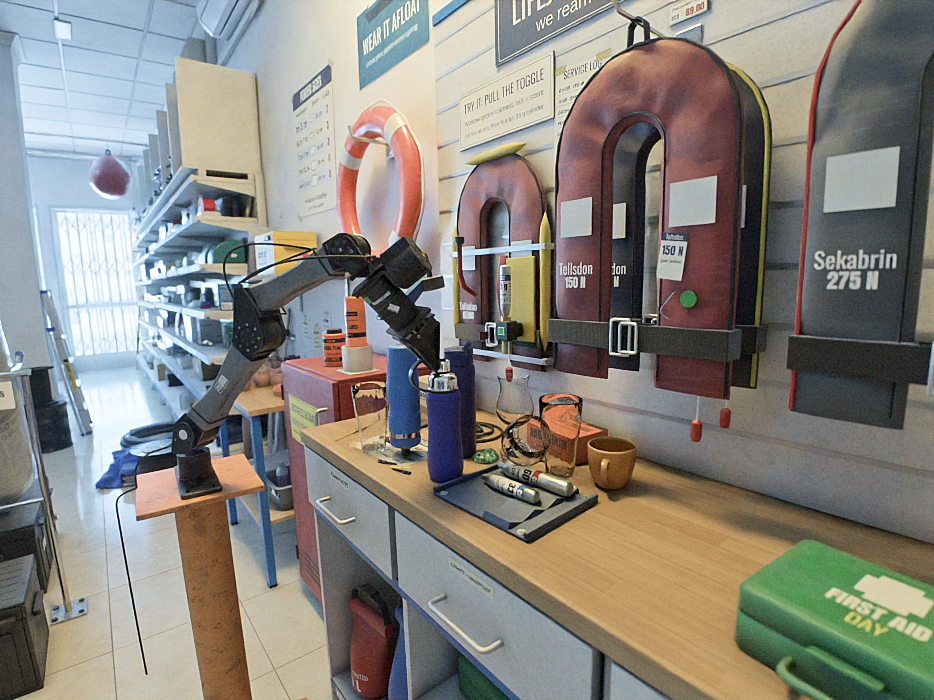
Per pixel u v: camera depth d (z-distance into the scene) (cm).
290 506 211.4
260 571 213.3
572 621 56.5
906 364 51.6
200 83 266.6
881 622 41.2
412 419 103.9
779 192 76.0
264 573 211.7
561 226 88.6
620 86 76.5
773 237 77.5
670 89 69.9
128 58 405.9
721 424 79.7
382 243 185.4
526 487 82.4
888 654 37.6
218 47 348.5
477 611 72.2
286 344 279.2
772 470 81.7
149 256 522.3
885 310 53.5
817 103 56.5
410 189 146.0
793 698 42.3
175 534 245.9
